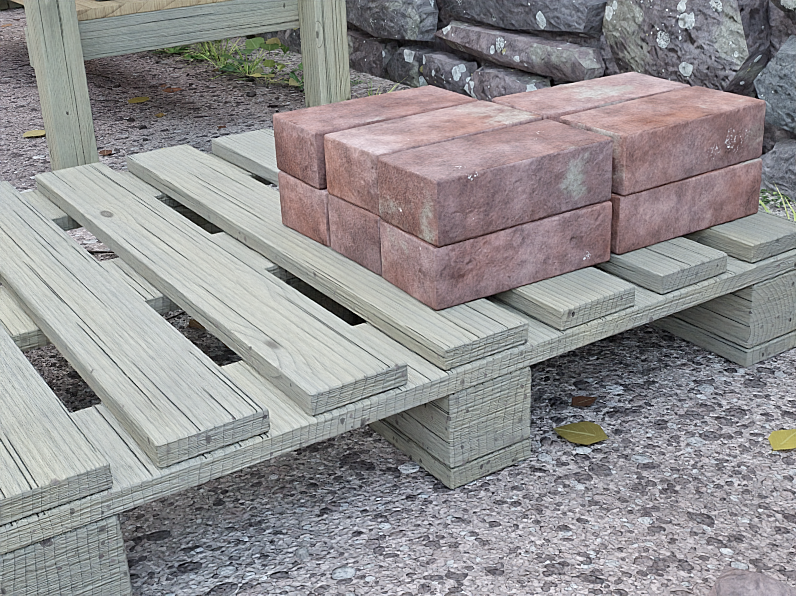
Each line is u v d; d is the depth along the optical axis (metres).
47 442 0.841
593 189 1.087
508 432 1.029
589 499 0.992
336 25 2.140
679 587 0.873
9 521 0.780
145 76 2.792
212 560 0.933
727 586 0.764
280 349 0.973
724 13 1.744
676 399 1.152
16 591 0.797
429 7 2.488
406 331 1.008
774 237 1.172
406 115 1.204
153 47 2.025
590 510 0.976
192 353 0.973
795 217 1.467
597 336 1.055
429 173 0.997
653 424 1.107
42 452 0.828
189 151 1.583
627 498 0.990
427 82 2.525
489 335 0.984
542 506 0.985
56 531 0.800
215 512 0.999
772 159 1.745
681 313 1.270
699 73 1.825
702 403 1.142
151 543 0.959
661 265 1.113
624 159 1.098
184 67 2.874
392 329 1.029
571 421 1.120
